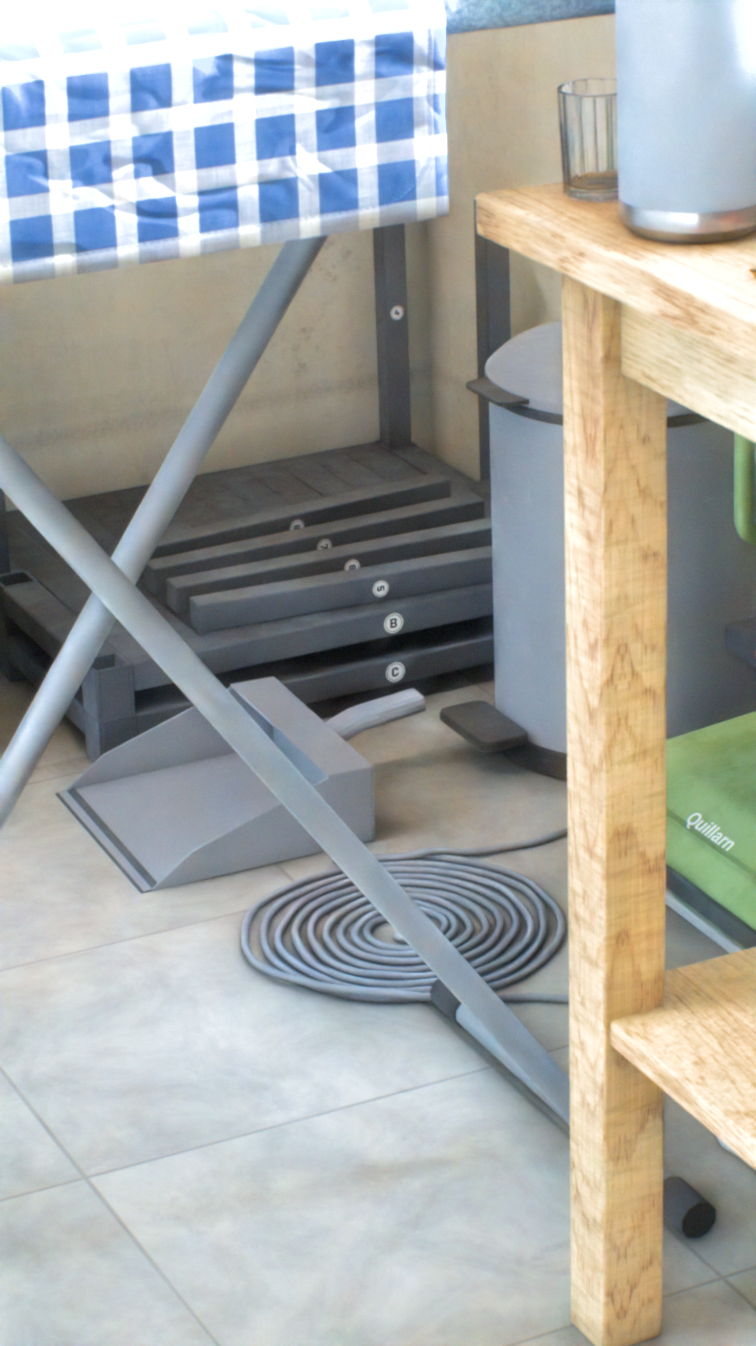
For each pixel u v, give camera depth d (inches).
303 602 117.76
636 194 66.50
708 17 64.34
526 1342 81.73
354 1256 85.73
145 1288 84.60
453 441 142.77
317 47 67.69
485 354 130.77
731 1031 76.50
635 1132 78.83
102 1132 92.12
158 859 108.35
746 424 66.34
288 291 79.70
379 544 121.47
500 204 70.26
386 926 103.46
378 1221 87.30
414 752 115.94
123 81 66.03
